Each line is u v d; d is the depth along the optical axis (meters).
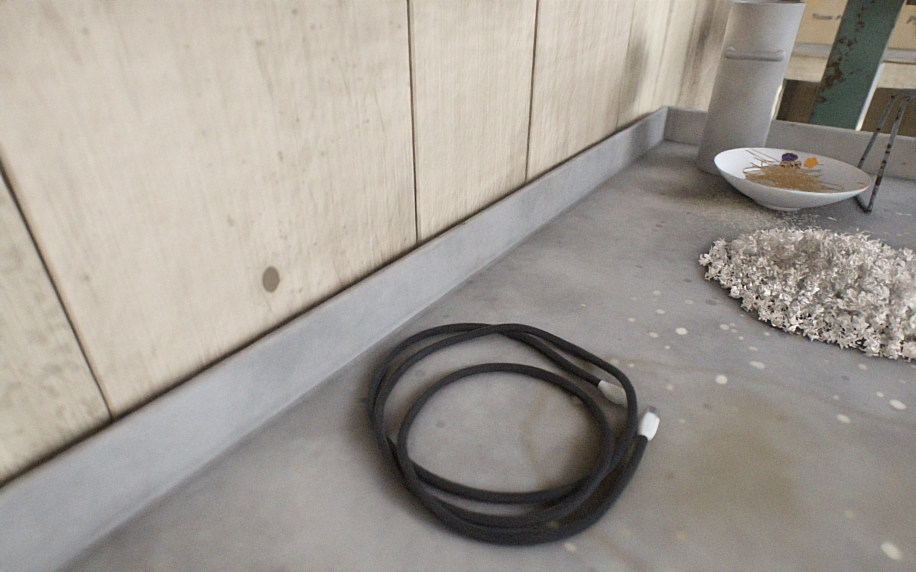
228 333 0.375
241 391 0.355
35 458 0.295
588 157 0.727
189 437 0.332
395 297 0.464
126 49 0.272
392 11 0.410
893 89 2.011
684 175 0.823
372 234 0.468
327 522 0.310
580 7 0.655
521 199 0.602
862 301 0.476
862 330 0.446
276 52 0.341
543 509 0.318
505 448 0.358
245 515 0.314
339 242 0.438
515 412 0.388
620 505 0.319
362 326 0.439
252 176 0.354
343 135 0.407
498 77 0.555
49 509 0.274
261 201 0.365
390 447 0.350
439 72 0.477
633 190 0.768
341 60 0.385
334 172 0.411
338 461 0.349
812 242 0.552
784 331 0.471
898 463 0.345
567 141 0.739
